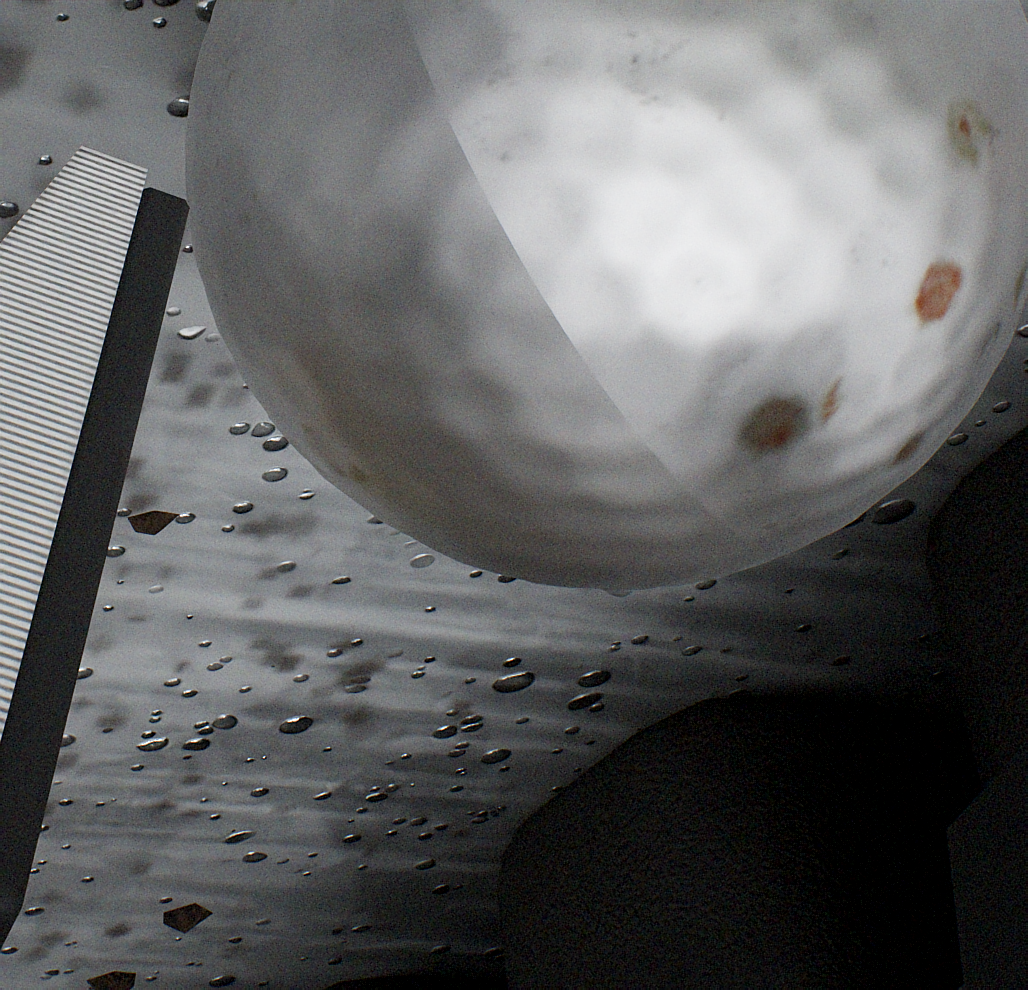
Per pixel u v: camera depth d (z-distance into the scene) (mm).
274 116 107
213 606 190
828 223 100
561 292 101
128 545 180
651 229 100
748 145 99
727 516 107
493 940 256
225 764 212
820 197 100
